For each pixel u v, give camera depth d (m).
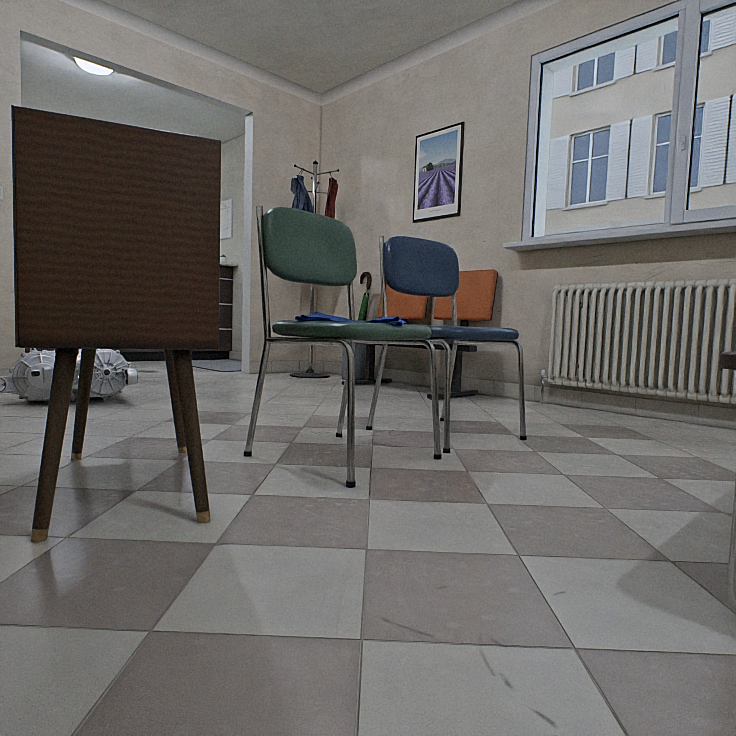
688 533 1.179
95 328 1.015
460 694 0.636
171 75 3.776
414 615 0.806
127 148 1.012
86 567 0.925
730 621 0.820
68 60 4.174
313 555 1.003
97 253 1.006
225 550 1.012
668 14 2.707
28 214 0.956
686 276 2.672
